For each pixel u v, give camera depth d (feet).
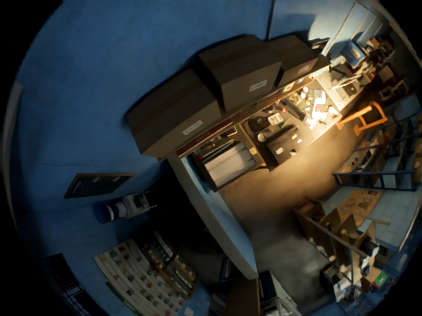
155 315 2.306
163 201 8.248
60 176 1.576
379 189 3.237
